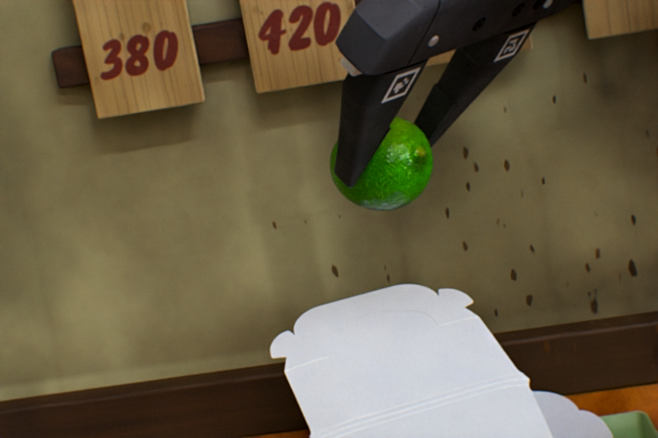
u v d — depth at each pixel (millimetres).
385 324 794
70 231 894
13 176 886
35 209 891
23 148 880
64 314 911
